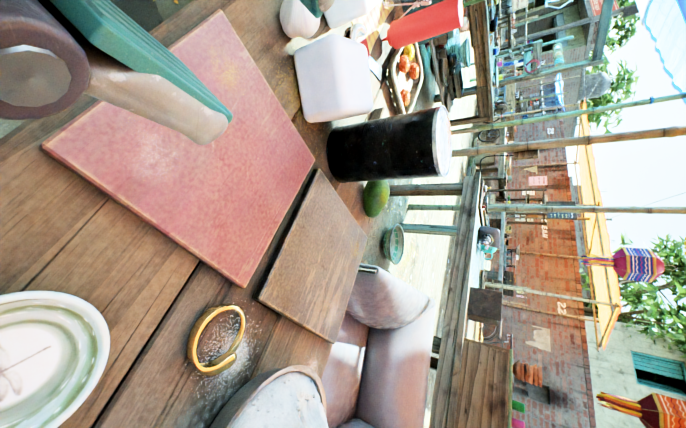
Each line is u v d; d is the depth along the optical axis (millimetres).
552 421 4520
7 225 179
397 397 1083
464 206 1851
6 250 179
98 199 218
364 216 595
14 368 177
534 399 4866
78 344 201
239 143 309
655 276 1678
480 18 2420
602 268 4437
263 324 361
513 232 6672
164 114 60
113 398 229
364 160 436
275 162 356
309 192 414
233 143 303
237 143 307
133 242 238
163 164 243
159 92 53
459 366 1320
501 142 6238
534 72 3158
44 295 178
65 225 202
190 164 263
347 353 1008
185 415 277
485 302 1468
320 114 394
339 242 485
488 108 3020
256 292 344
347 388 1015
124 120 219
